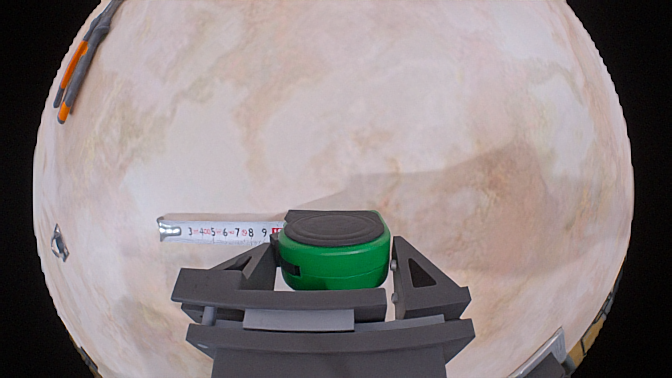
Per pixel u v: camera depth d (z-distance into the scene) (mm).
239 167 189
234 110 181
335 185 192
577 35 155
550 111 178
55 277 222
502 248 202
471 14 164
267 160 188
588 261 209
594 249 207
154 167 189
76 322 239
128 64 170
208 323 92
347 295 94
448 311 116
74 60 146
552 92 175
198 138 185
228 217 196
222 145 186
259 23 169
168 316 217
